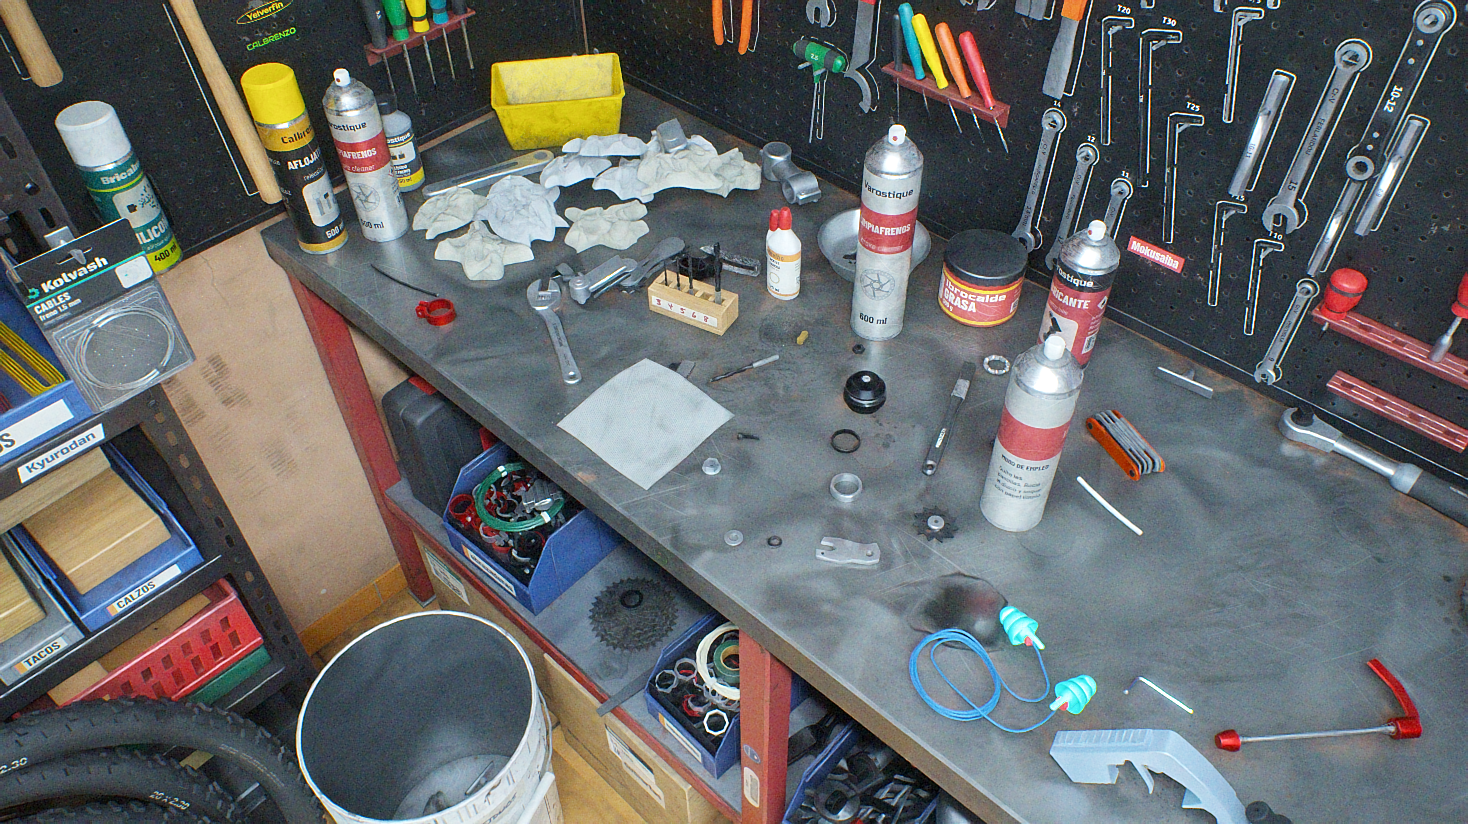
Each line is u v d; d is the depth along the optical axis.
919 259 1.397
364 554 2.037
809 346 1.333
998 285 1.305
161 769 1.398
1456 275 1.035
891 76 1.386
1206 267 1.218
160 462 1.482
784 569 1.098
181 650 1.410
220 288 1.541
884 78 1.396
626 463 1.200
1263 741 0.960
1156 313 1.298
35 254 1.305
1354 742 0.958
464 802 1.403
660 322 1.369
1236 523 1.132
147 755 1.400
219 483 1.707
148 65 1.303
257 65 1.403
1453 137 0.973
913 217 1.222
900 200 1.191
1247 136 1.104
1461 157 0.978
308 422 1.780
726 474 1.188
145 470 1.472
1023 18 1.210
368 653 1.608
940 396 1.269
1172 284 1.261
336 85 1.365
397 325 1.371
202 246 1.469
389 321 1.377
